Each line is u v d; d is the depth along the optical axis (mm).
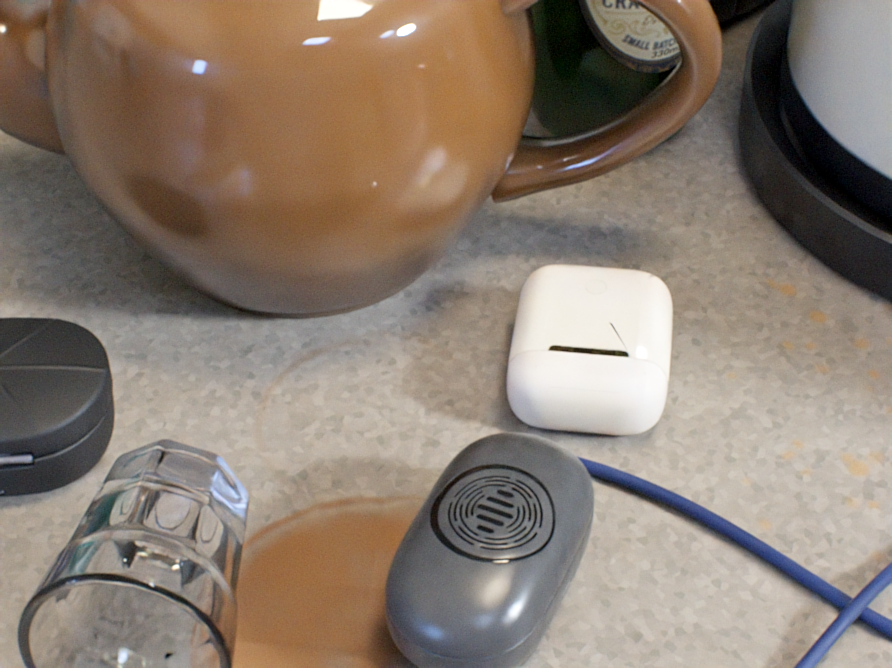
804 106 552
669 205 572
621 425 493
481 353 527
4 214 574
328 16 459
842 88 530
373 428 507
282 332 534
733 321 534
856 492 487
